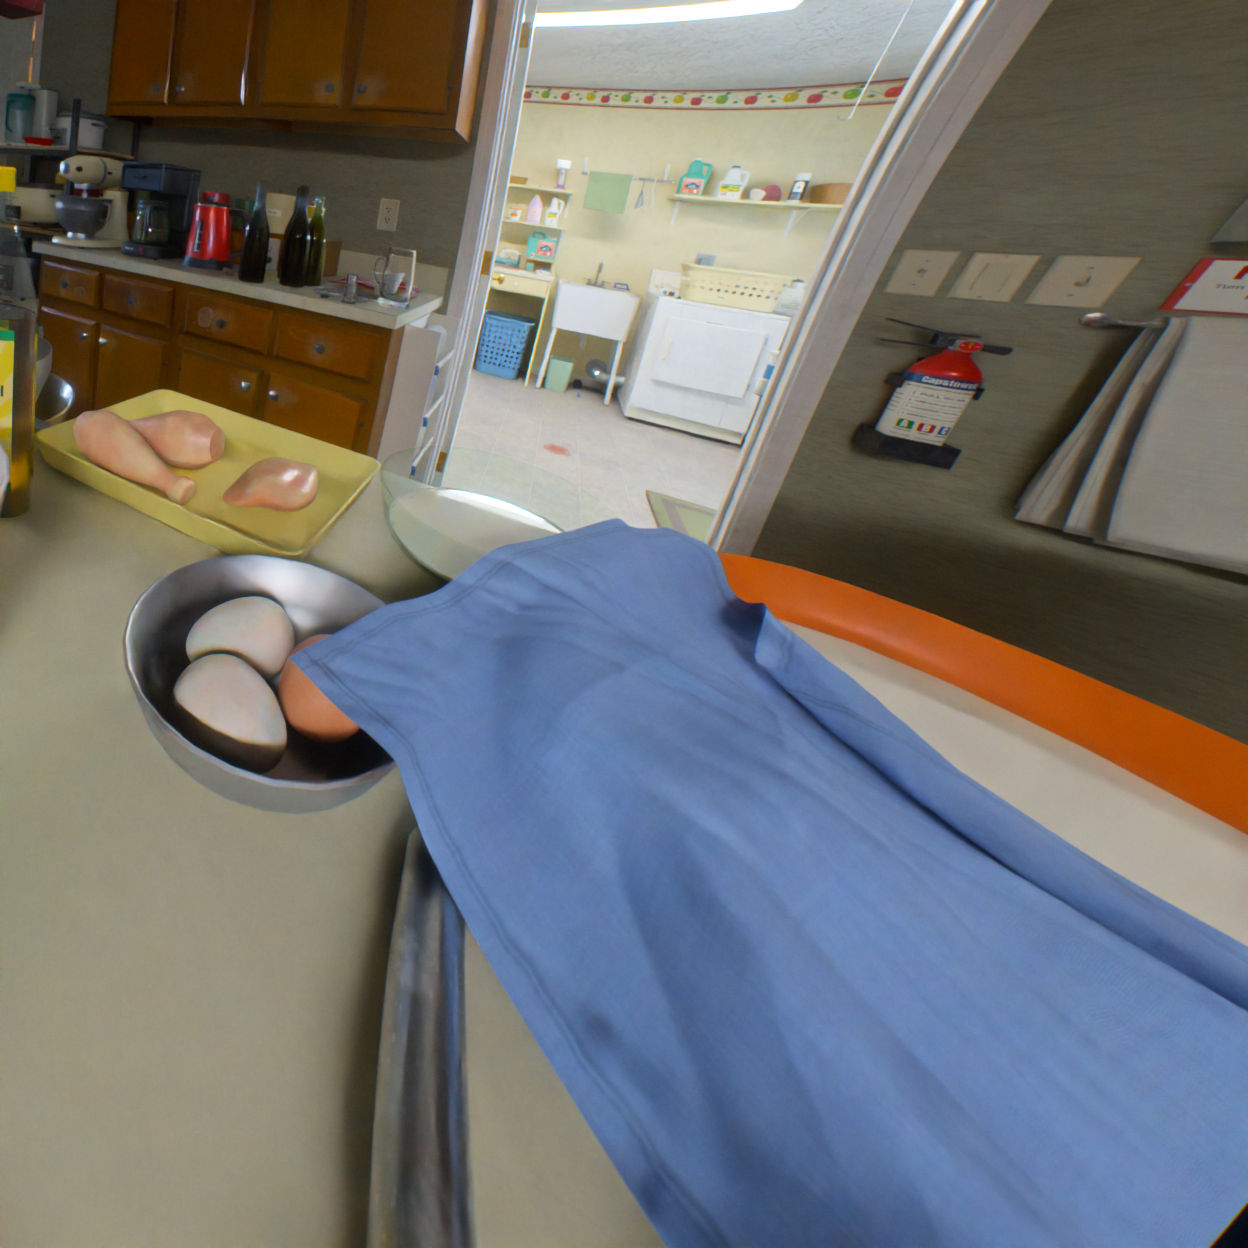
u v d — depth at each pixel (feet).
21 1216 0.432
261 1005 0.530
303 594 1.027
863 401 4.488
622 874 0.564
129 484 1.406
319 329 5.246
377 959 0.571
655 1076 0.483
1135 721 0.956
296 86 6.056
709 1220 0.435
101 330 6.836
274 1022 0.522
